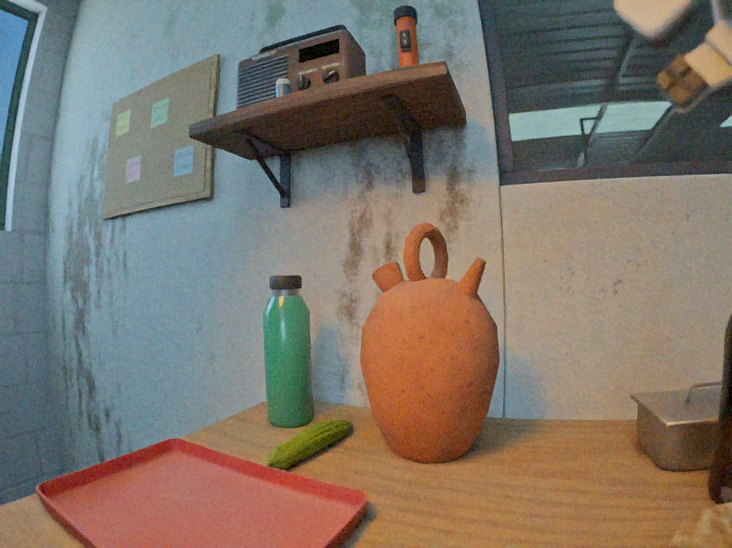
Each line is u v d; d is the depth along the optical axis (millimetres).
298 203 844
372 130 732
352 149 795
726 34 117
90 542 259
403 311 485
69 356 1246
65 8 1327
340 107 624
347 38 655
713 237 522
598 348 602
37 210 1314
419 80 535
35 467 1204
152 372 1035
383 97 585
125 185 1077
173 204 991
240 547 308
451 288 503
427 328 462
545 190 644
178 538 312
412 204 742
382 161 768
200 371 955
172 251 1003
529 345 650
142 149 1049
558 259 634
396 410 477
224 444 557
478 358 463
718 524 234
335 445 562
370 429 625
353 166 793
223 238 928
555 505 354
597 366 601
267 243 874
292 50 693
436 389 452
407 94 580
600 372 599
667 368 550
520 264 660
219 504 382
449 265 712
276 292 663
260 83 714
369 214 777
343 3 813
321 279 817
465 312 477
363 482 446
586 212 615
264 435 600
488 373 473
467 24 699
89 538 260
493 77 709
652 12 85
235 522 349
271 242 870
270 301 661
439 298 481
